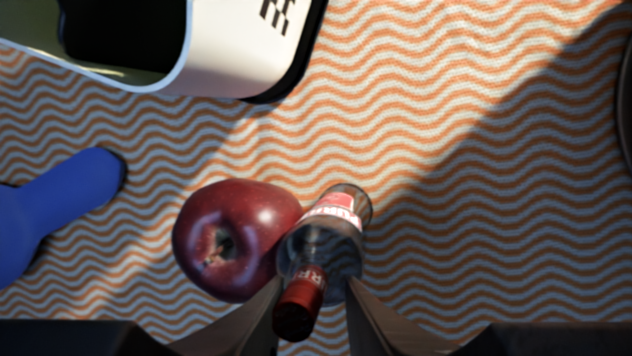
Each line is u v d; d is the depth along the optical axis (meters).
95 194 0.287
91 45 0.133
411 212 0.253
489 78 0.228
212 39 0.114
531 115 0.227
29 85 0.291
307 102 0.252
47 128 0.296
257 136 0.264
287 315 0.111
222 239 0.199
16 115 0.299
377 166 0.251
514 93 0.227
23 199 0.301
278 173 0.266
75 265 0.317
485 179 0.240
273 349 0.114
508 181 0.237
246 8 0.128
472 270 0.253
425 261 0.258
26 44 0.129
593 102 0.220
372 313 0.094
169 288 0.303
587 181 0.229
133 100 0.277
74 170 0.290
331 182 0.260
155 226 0.294
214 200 0.192
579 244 0.236
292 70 0.248
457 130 0.237
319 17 0.236
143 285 0.307
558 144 0.228
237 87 0.161
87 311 0.324
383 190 0.254
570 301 0.244
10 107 0.299
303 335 0.111
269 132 0.261
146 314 0.312
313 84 0.249
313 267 0.136
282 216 0.193
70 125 0.291
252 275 0.187
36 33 0.150
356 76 0.243
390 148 0.248
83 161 0.286
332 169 0.258
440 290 0.260
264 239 0.185
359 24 0.236
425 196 0.249
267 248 0.186
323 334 0.284
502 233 0.244
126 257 0.305
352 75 0.243
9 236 0.315
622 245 0.232
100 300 0.319
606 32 0.212
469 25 0.224
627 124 0.196
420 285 0.262
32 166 0.306
